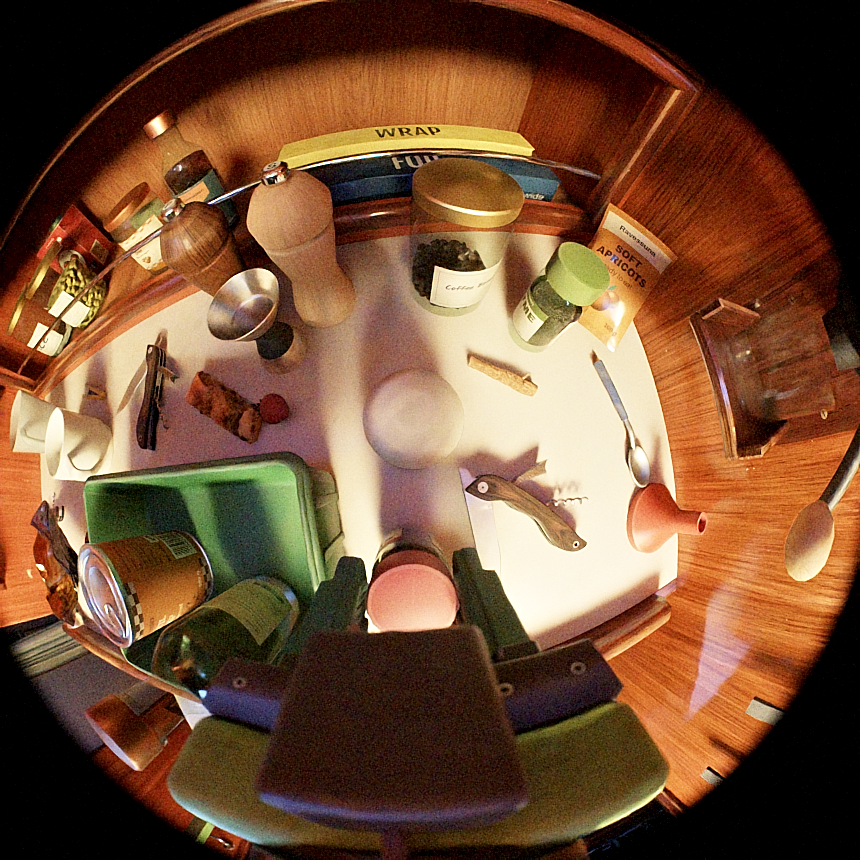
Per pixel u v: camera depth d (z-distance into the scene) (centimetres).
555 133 21.5
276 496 20.8
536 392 22.1
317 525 13.4
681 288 16.9
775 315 7.0
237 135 20.3
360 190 20.1
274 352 20.2
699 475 19.1
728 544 14.4
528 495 20.1
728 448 9.6
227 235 13.2
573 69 9.5
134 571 11.0
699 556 18.3
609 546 21.6
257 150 24.9
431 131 20.9
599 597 20.9
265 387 22.4
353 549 20.9
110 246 22.3
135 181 16.5
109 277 22.7
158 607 11.7
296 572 20.0
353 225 21.0
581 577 21.1
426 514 21.5
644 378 24.1
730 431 9.4
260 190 10.0
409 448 16.1
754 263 7.5
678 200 12.0
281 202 10.3
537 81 16.0
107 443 19.7
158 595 12.1
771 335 8.0
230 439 21.6
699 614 16.3
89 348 19.2
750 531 11.9
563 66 10.1
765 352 9.0
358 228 21.5
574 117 16.5
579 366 23.8
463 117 26.1
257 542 20.2
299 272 15.9
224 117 15.7
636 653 25.7
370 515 21.3
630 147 11.0
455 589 11.2
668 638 20.2
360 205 20.5
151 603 11.2
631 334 24.8
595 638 18.7
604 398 23.5
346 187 19.3
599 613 20.6
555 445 22.7
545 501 22.0
